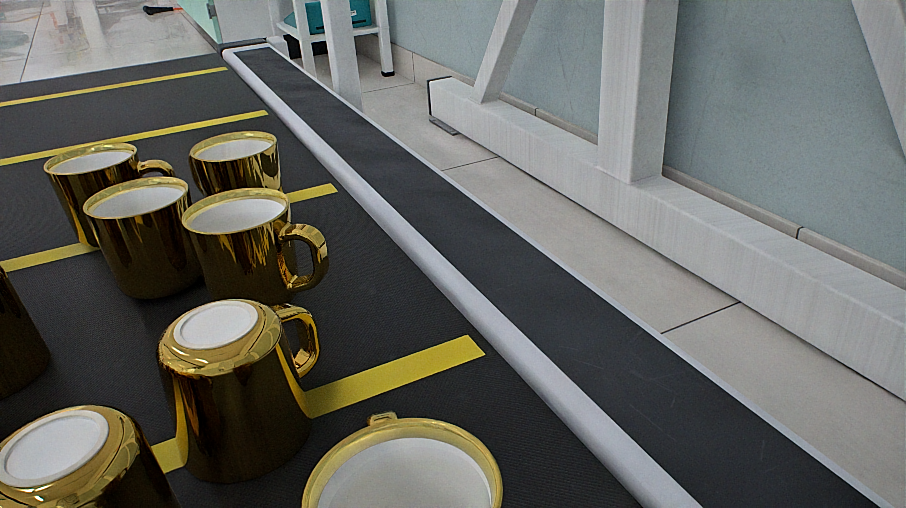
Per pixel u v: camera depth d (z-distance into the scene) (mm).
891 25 588
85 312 603
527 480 409
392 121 1536
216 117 1098
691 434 419
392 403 476
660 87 907
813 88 770
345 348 535
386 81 1843
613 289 877
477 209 717
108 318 593
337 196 795
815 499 372
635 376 469
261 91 1201
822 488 378
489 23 1390
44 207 815
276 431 419
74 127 1094
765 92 830
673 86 968
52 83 1366
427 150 1361
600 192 1027
